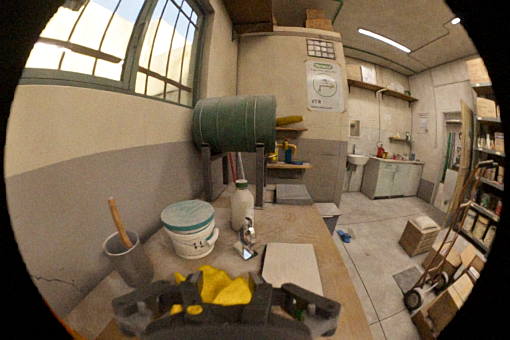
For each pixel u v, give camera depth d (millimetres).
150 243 345
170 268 274
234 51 1234
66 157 137
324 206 1442
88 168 198
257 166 600
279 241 408
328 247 361
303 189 771
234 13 888
